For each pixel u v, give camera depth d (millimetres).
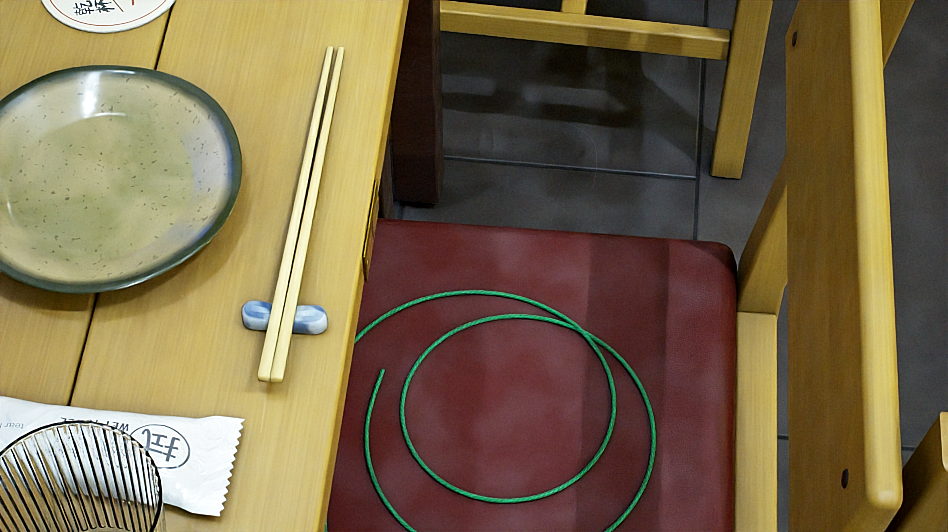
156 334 998
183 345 994
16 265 1001
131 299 1012
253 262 1025
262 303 997
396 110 1797
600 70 2031
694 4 2087
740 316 1359
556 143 1973
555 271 1333
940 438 846
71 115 1072
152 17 1128
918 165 1955
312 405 973
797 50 1137
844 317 928
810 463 955
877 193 937
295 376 983
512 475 1238
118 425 942
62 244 1021
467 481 1236
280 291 998
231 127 1052
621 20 1803
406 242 1349
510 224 1912
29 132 1063
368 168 1063
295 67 1107
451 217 1917
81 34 1123
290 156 1068
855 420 879
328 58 1106
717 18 2075
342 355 991
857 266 918
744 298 1350
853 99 978
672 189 1937
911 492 876
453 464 1243
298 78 1102
